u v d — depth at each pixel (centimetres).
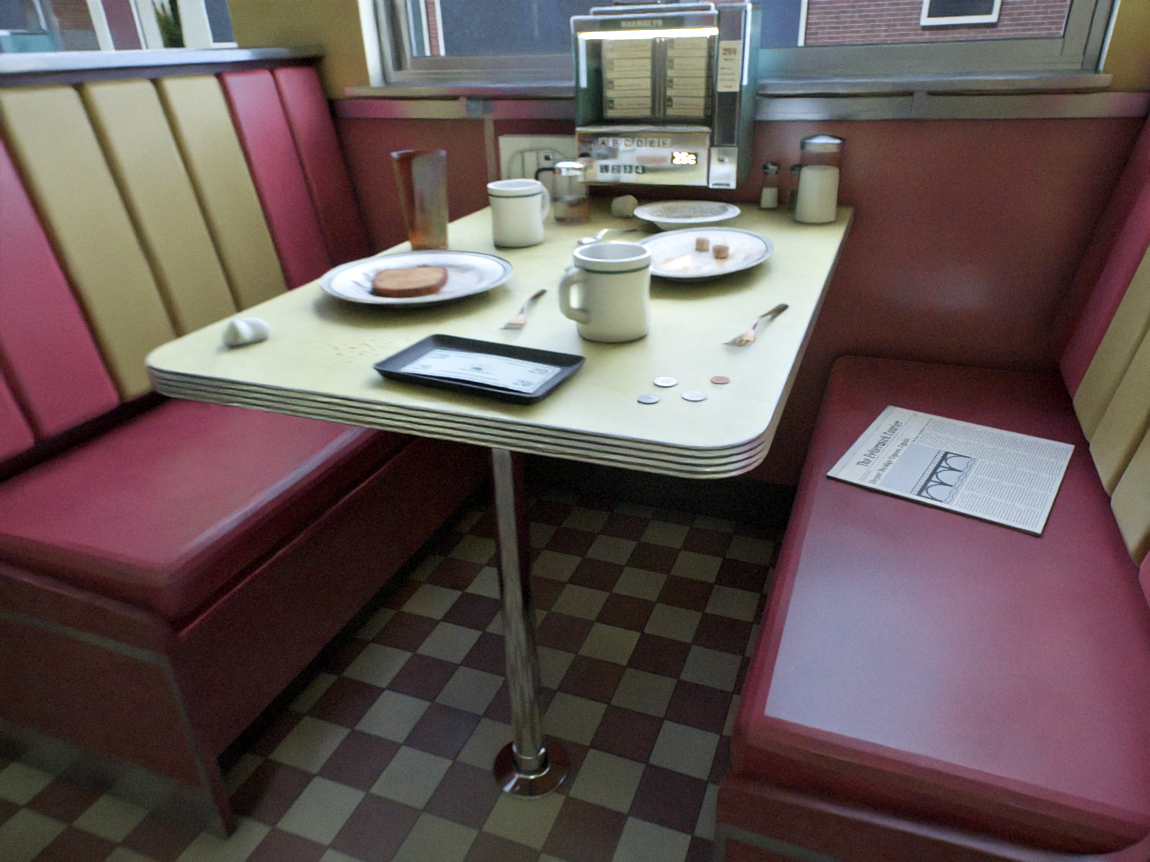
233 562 113.4
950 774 72.2
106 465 130.0
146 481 124.8
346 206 187.2
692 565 177.3
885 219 151.7
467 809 123.6
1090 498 111.8
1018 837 70.3
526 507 106.4
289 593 131.7
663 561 179.0
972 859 70.1
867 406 140.5
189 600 106.8
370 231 194.8
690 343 89.3
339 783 128.7
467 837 119.4
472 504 201.0
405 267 117.1
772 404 74.2
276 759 133.5
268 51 162.7
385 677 149.5
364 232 193.5
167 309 144.9
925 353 159.7
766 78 148.6
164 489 122.4
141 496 120.7
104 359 133.8
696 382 79.4
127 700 113.1
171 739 113.5
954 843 70.2
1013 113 136.7
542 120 167.3
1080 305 133.7
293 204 171.7
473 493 200.7
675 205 143.5
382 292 105.2
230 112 158.0
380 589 166.6
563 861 115.4
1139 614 90.2
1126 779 71.1
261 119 163.7
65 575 109.1
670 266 114.9
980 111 138.2
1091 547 101.6
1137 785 70.6
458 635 159.2
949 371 153.1
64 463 131.1
